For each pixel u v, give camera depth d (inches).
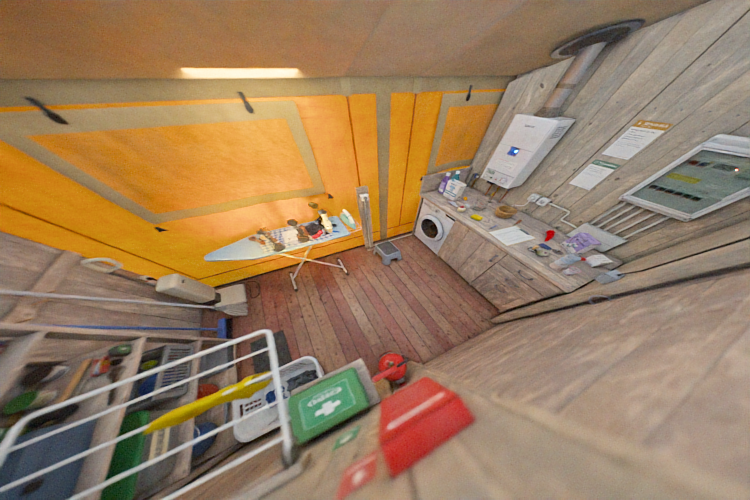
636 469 5.99
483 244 61.94
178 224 51.81
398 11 23.62
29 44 20.33
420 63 38.27
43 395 30.49
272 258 79.78
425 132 58.37
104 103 30.44
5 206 35.69
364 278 85.85
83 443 27.12
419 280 85.17
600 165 46.79
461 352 50.81
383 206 80.24
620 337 20.01
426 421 12.32
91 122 31.36
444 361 49.64
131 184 39.93
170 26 20.41
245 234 63.60
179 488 34.24
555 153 53.19
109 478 28.56
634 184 43.64
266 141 43.39
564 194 55.96
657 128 37.67
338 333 68.01
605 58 38.94
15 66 23.23
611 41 37.02
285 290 81.05
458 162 75.15
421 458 11.15
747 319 14.10
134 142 35.07
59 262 42.14
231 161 43.64
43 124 29.64
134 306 52.37
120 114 31.82
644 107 37.99
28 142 30.38
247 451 38.76
